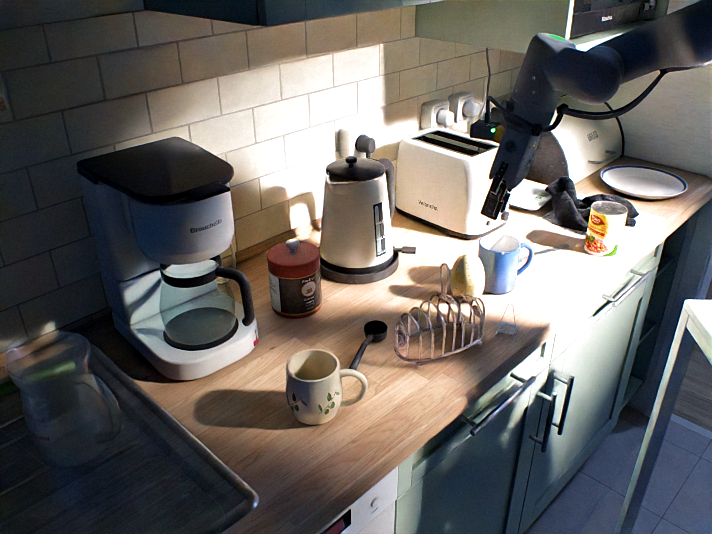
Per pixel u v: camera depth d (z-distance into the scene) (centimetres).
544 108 97.5
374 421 93.3
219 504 79.8
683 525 181.0
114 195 97.2
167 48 108.0
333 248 126.8
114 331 114.1
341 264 127.3
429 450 107.3
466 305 120.5
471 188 138.0
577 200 152.4
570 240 143.8
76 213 106.4
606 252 136.0
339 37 135.6
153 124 111.2
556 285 126.6
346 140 144.3
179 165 96.2
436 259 136.6
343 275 126.9
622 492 192.5
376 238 125.6
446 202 143.3
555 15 125.7
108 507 80.1
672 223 152.4
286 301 115.3
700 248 186.8
